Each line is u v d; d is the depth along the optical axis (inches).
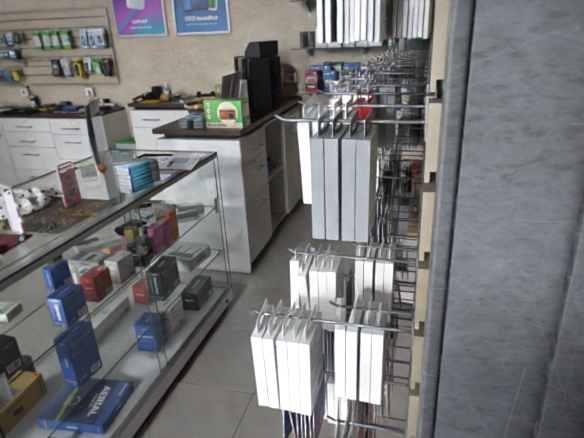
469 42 10.31
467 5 10.01
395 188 50.31
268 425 76.43
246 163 115.25
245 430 75.67
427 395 14.20
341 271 30.95
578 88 9.65
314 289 29.46
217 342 97.41
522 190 10.72
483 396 13.13
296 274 29.71
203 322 95.34
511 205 10.91
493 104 10.19
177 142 114.42
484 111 10.29
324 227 19.61
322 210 19.33
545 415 12.39
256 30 156.65
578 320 11.15
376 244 32.15
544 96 9.87
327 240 142.19
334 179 18.67
